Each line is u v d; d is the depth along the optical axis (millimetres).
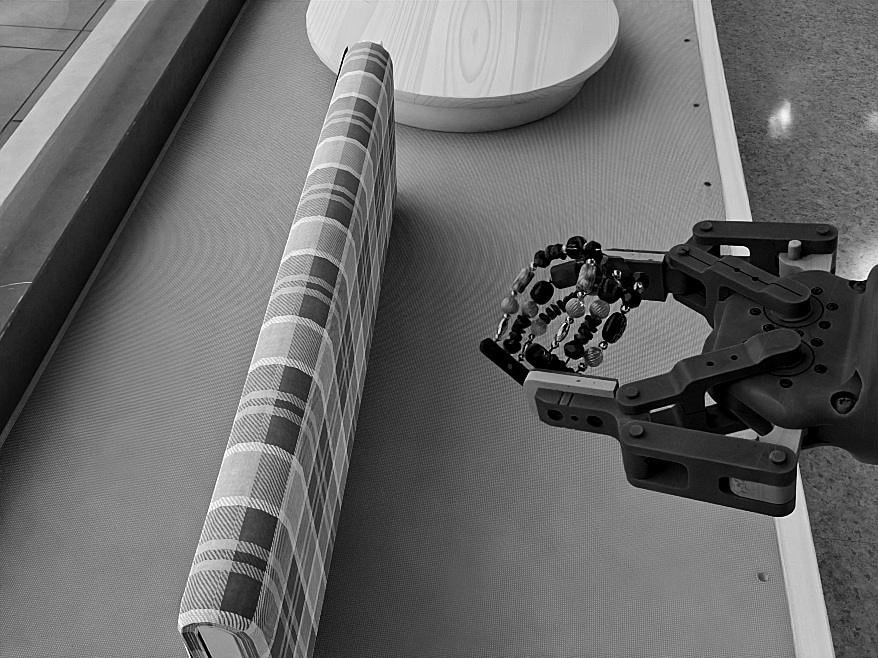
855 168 1816
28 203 840
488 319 832
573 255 371
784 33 2194
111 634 621
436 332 821
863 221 1701
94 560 660
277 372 530
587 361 343
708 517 688
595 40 1052
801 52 2132
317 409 545
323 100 1085
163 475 711
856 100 1990
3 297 754
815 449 1335
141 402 762
